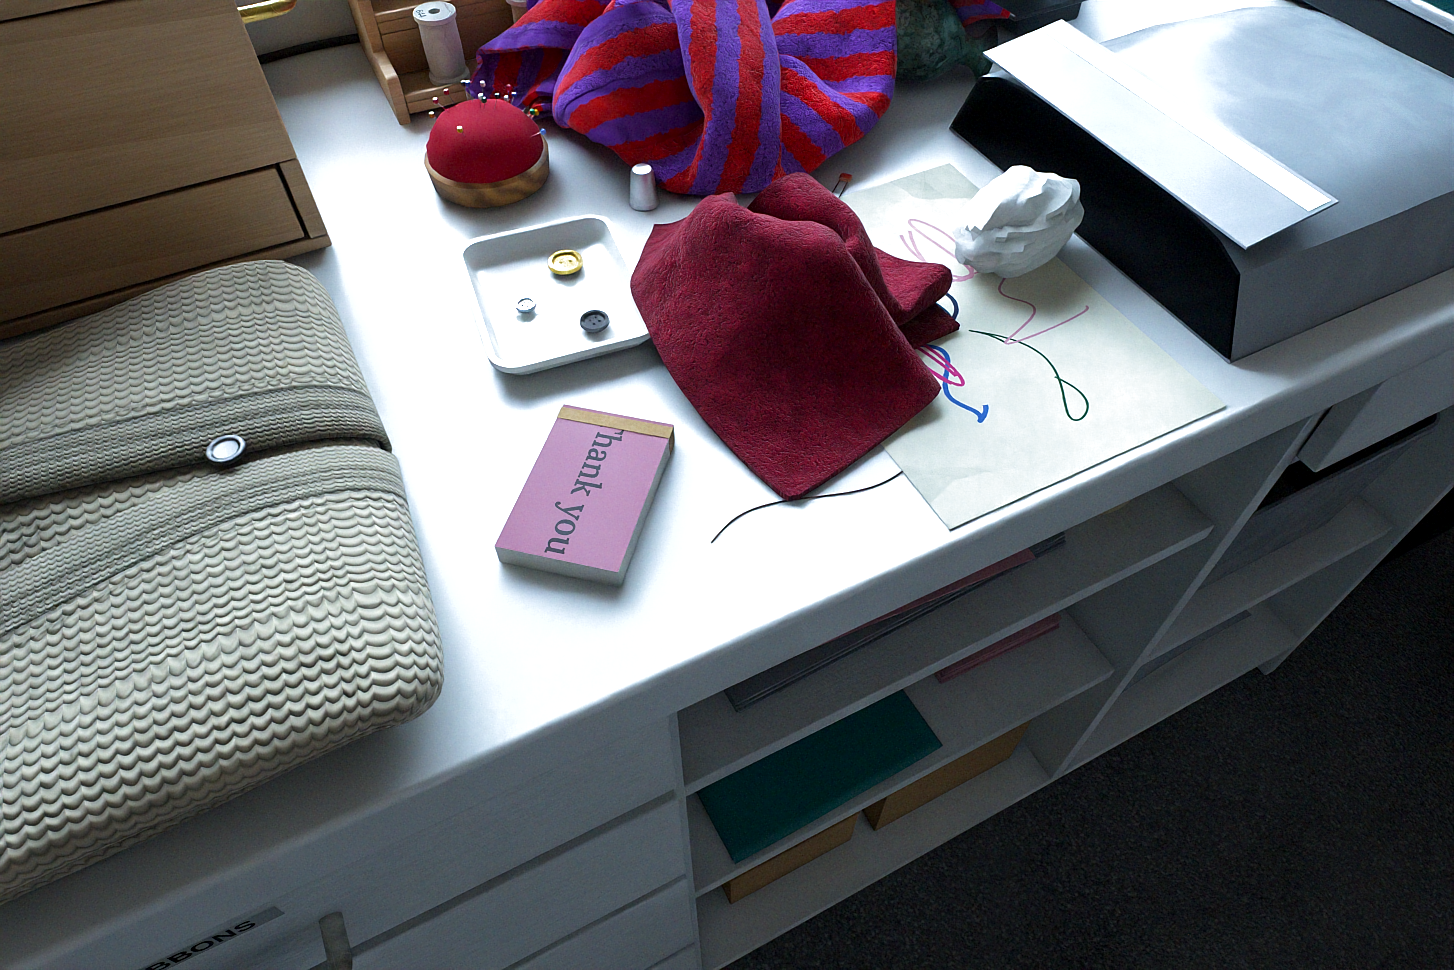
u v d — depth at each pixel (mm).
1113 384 476
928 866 1197
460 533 416
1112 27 716
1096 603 942
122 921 317
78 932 313
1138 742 1303
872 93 589
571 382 475
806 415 451
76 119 432
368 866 415
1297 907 1169
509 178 551
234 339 419
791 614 392
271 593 336
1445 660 1386
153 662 322
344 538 357
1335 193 492
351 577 344
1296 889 1183
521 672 374
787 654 413
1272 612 1310
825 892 1074
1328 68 565
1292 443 663
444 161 545
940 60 630
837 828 1043
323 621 330
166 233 487
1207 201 470
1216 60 570
